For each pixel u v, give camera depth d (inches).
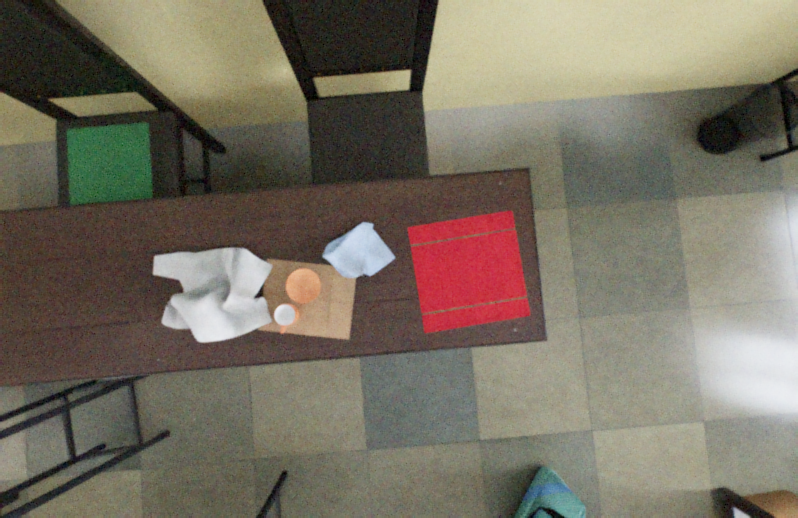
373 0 38.45
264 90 63.57
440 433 72.38
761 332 73.45
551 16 51.24
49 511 71.57
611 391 72.82
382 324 38.36
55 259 38.74
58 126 56.44
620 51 60.84
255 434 72.37
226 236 38.87
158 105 55.31
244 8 45.34
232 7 45.03
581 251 74.34
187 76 57.89
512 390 72.83
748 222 74.66
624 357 73.18
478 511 71.57
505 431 72.40
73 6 42.94
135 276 38.64
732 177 75.17
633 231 74.56
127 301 38.50
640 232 74.55
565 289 73.92
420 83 55.27
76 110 64.92
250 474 71.95
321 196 39.10
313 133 56.38
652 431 72.40
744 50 63.57
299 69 49.38
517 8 49.17
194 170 75.25
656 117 75.86
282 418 72.54
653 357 73.18
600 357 73.18
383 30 43.05
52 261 38.73
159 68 55.38
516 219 38.97
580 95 74.84
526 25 52.65
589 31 55.11
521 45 57.10
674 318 73.60
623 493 71.75
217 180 75.14
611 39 57.47
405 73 62.00
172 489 71.79
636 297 73.83
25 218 38.98
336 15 40.11
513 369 73.05
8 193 74.99
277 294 38.37
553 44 57.51
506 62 61.26
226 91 62.91
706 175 75.19
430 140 75.59
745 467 72.02
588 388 72.85
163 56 52.80
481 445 72.25
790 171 75.24
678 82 72.85
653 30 56.13
